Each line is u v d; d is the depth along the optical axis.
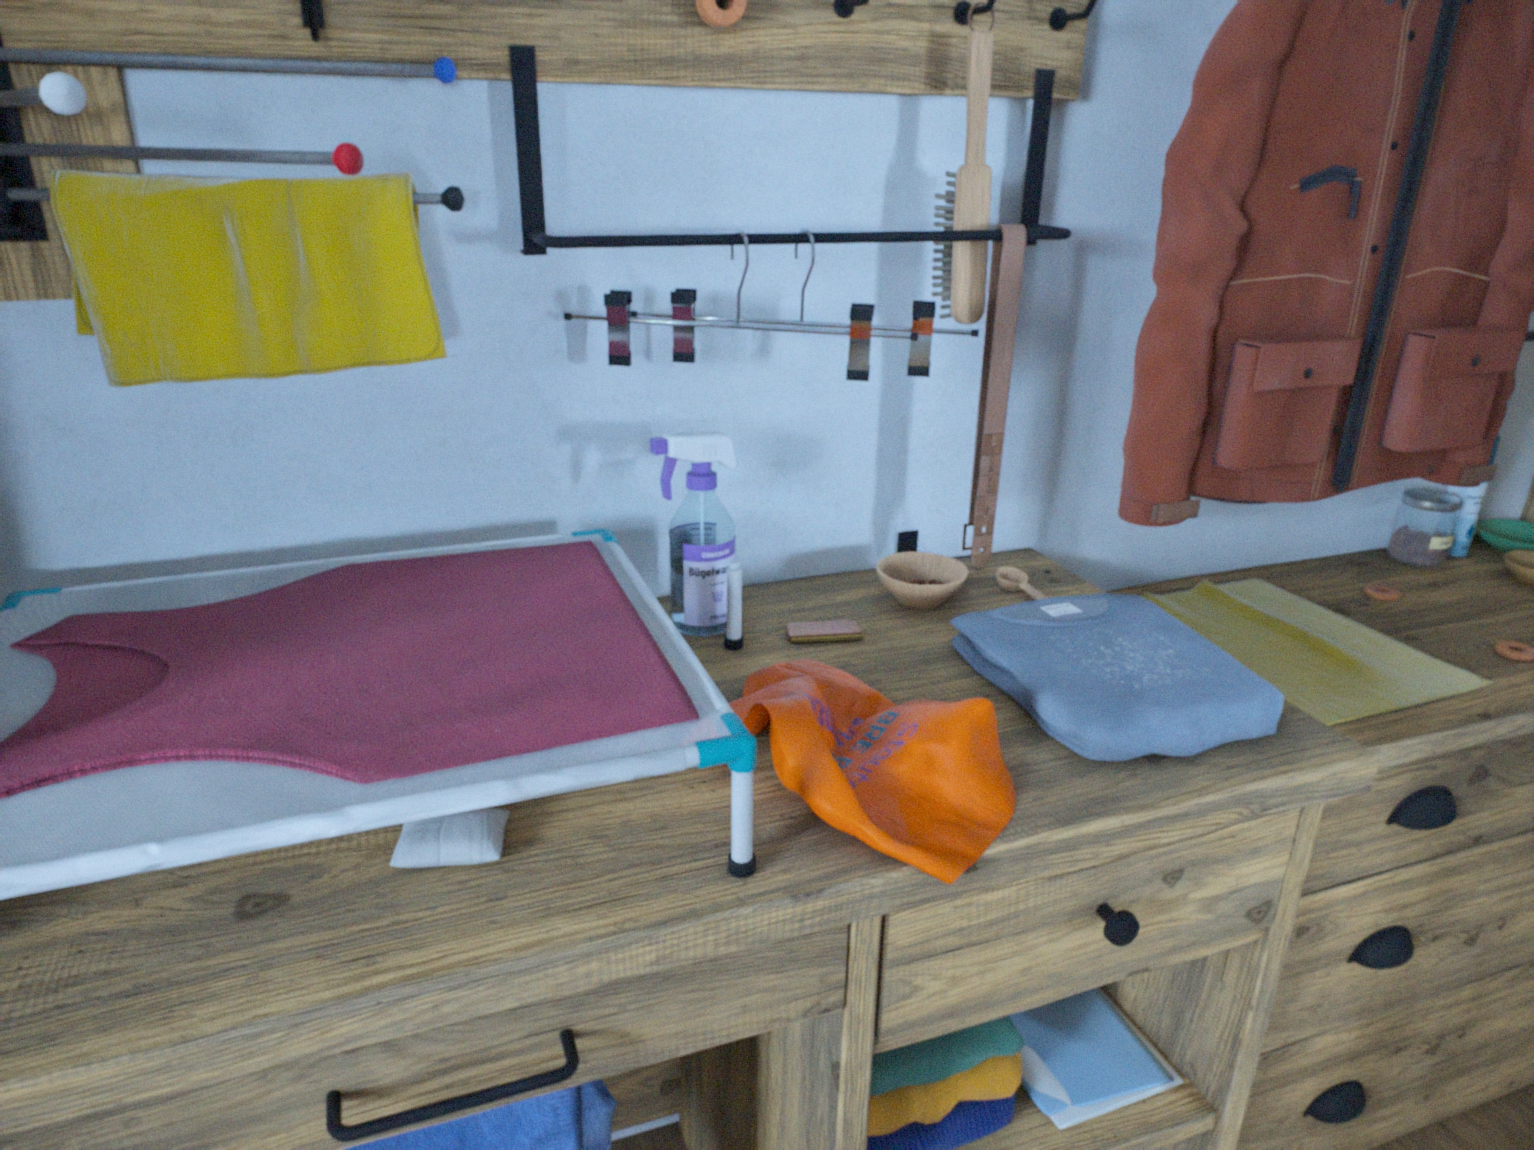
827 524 1.334
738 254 1.169
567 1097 0.869
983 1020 0.967
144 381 0.932
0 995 0.677
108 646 0.873
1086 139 1.268
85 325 0.927
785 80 1.096
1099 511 1.483
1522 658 1.333
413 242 0.918
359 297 0.929
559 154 1.067
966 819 0.865
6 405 0.977
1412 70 1.186
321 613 0.928
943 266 1.205
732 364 1.213
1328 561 1.647
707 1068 1.392
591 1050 0.798
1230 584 1.546
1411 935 1.324
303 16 0.927
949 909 0.881
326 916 0.750
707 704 0.812
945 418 1.339
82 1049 0.638
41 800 0.679
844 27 1.097
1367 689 1.256
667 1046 0.824
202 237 0.901
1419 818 1.200
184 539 1.073
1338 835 1.191
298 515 1.104
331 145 0.994
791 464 1.286
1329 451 1.335
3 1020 0.658
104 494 1.033
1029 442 1.398
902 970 0.887
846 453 1.307
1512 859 1.343
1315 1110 1.382
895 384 1.297
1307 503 1.623
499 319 1.104
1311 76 1.146
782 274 1.195
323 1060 0.717
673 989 0.805
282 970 0.701
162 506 1.055
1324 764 0.956
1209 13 1.265
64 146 0.831
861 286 1.234
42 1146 0.666
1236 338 1.245
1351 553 1.681
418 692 0.800
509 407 1.141
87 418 1.004
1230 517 1.576
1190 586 1.545
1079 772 0.938
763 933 0.779
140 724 0.751
